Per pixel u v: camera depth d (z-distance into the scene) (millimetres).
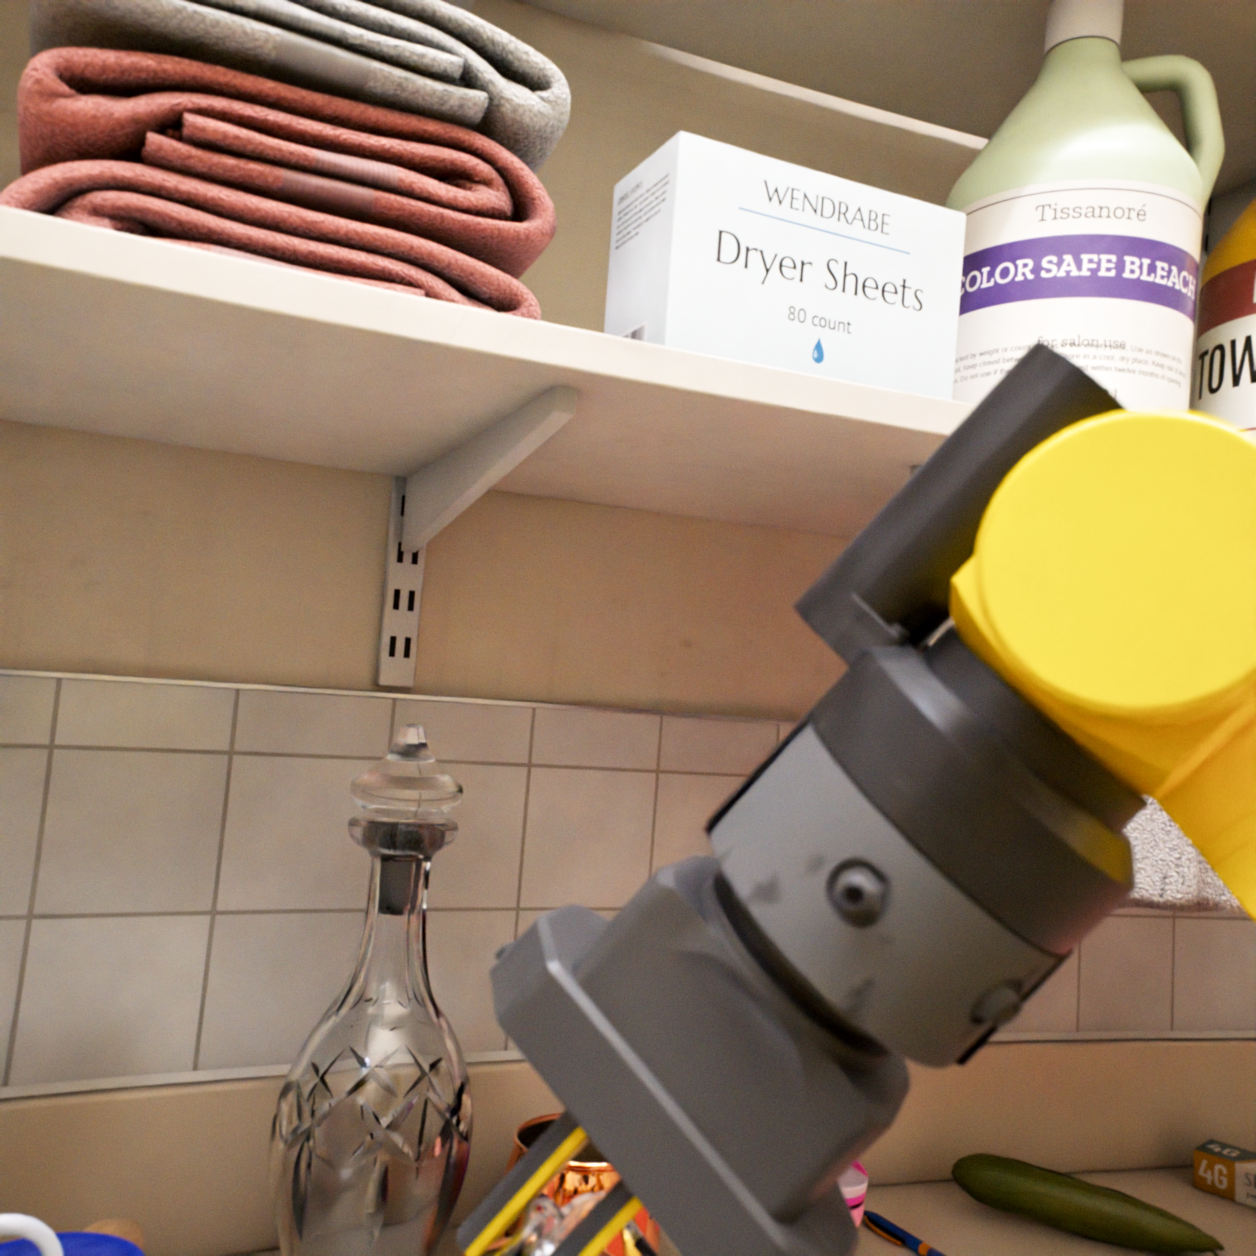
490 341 520
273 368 575
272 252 552
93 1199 765
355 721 840
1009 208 752
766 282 610
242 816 811
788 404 574
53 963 769
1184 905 751
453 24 591
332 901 831
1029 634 270
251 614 825
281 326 505
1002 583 273
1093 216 732
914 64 939
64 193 528
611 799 910
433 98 584
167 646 805
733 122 975
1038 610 269
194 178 548
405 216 579
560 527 910
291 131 563
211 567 817
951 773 291
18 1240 580
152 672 801
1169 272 741
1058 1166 1041
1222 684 253
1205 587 257
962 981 299
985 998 305
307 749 827
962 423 336
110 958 780
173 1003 793
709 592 956
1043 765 296
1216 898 740
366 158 580
